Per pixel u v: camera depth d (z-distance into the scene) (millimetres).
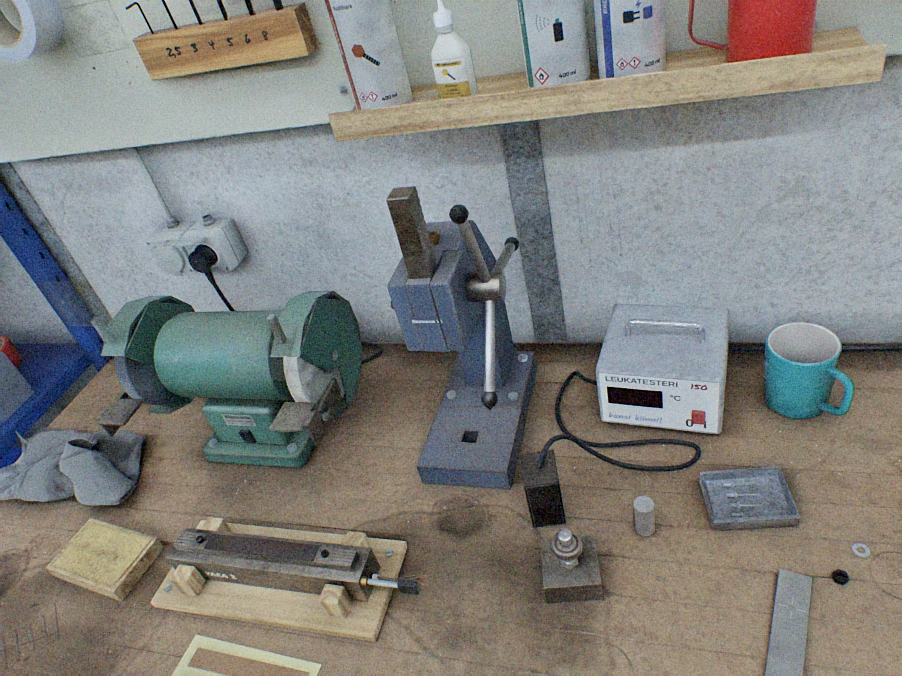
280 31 769
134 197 1094
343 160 950
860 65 573
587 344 1028
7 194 1137
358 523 854
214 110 894
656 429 870
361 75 715
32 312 1364
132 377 923
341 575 736
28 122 986
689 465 811
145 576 859
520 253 977
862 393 846
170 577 834
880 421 807
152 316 944
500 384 942
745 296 930
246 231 1081
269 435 952
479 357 921
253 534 860
